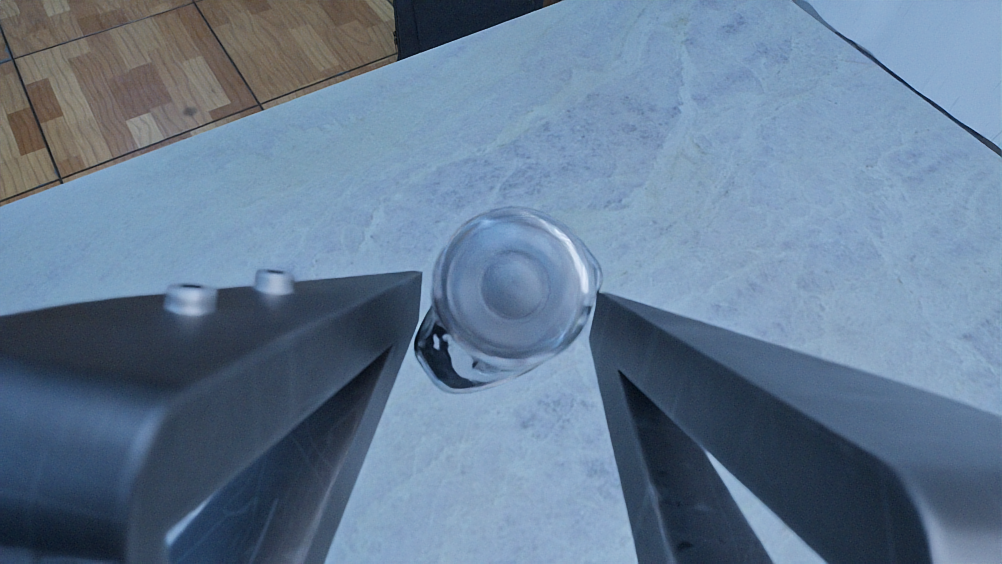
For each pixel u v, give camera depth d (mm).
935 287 462
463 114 535
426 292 444
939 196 507
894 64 580
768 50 593
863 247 478
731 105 553
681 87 563
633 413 91
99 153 1423
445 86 552
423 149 513
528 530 364
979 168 525
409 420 395
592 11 614
